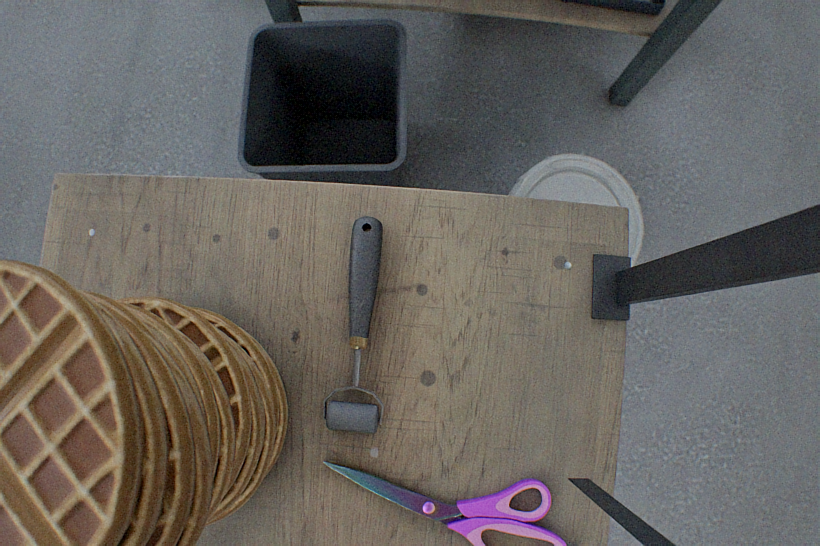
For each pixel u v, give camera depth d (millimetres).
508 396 465
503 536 449
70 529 200
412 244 483
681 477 1256
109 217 492
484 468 457
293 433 464
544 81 1395
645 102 1384
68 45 1443
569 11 1101
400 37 976
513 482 455
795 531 1224
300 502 456
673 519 1242
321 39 1021
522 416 462
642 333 1306
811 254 212
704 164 1360
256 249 485
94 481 203
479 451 459
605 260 474
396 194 489
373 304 461
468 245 482
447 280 478
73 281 484
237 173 1376
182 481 239
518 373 467
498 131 1378
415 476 457
